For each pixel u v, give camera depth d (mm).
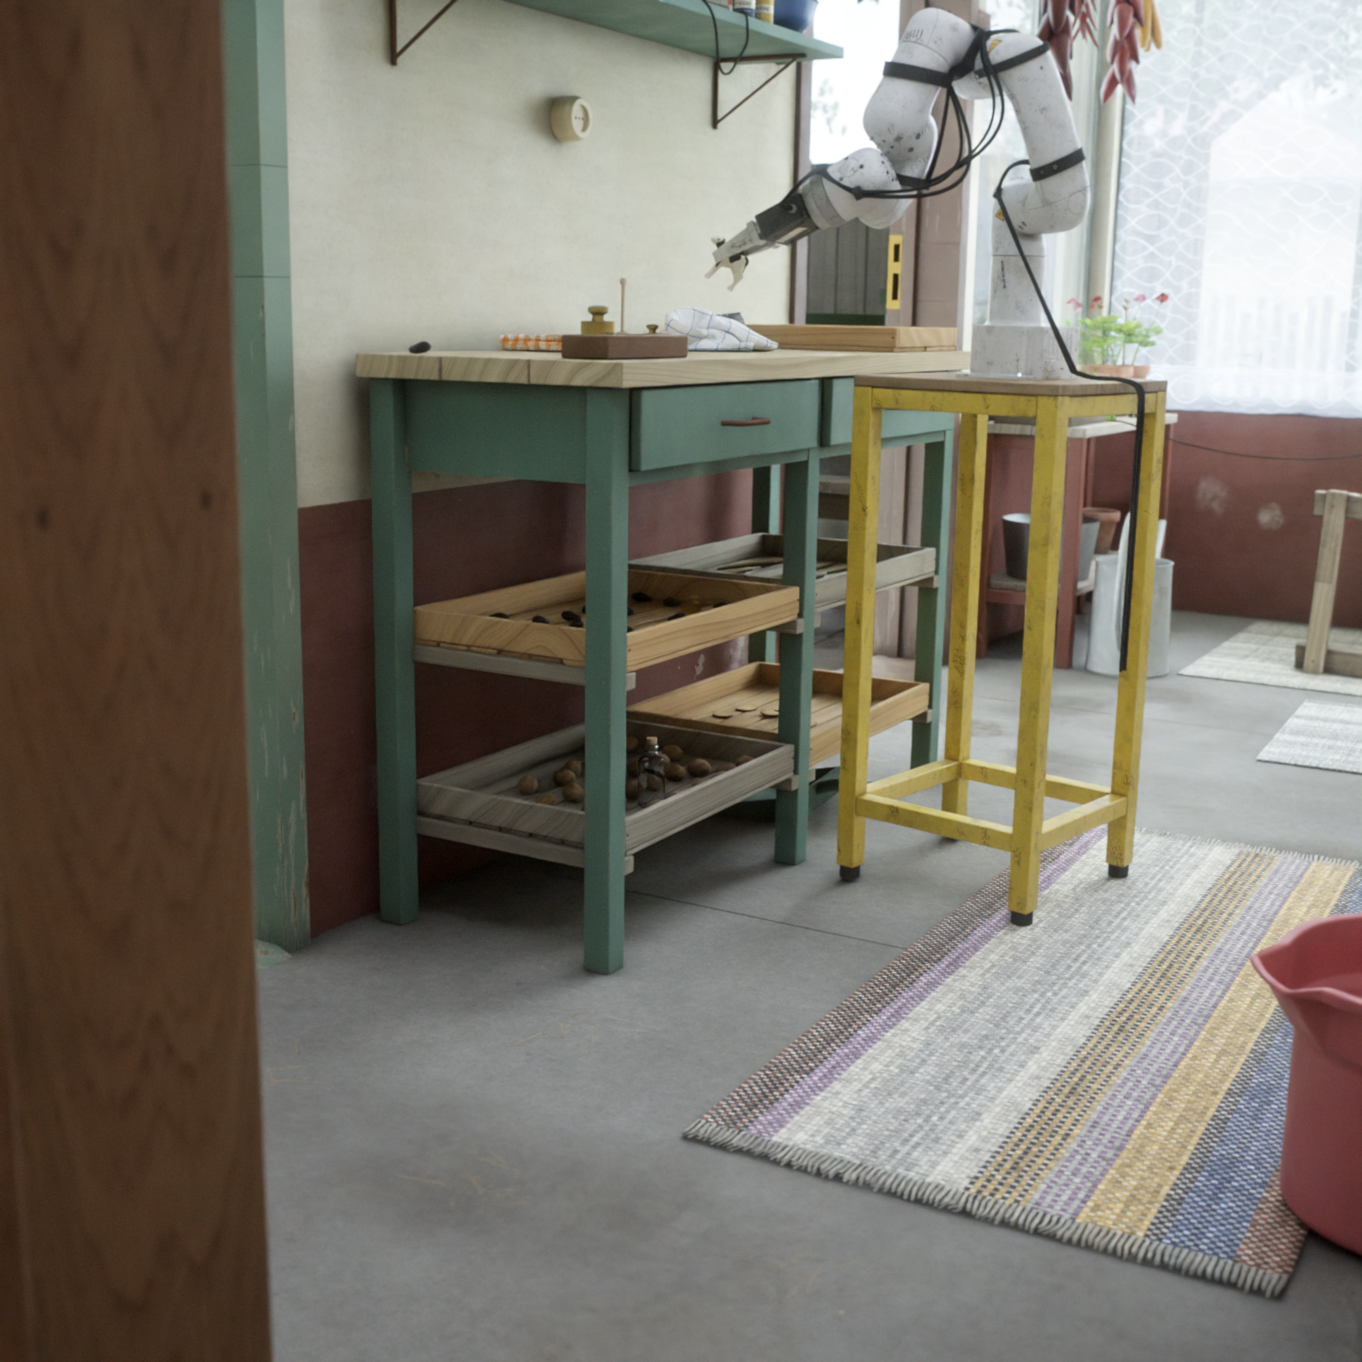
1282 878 2716
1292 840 2934
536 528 2753
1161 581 4211
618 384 2108
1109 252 5169
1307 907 2583
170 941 861
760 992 2241
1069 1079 1996
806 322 6217
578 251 2760
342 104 2252
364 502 2386
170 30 790
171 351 815
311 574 2311
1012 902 2484
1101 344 4663
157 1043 861
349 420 2339
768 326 2961
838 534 5580
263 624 2254
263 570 2237
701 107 3034
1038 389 2335
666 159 2955
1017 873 2471
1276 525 5047
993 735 3634
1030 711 2417
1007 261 2475
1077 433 4205
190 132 808
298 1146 1807
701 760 2671
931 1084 1978
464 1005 2182
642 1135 1846
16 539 751
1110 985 2269
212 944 887
